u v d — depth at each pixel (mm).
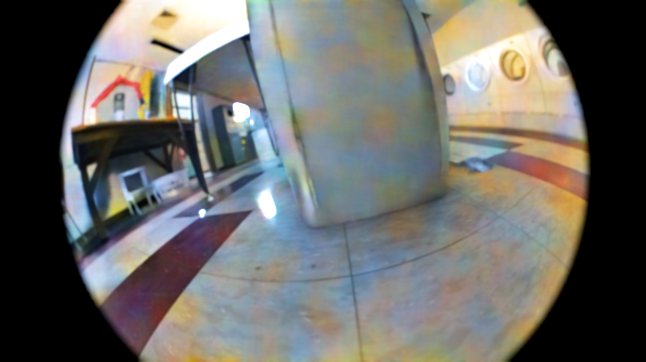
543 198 99
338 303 144
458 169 421
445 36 1949
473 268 115
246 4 186
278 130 269
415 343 67
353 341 91
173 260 232
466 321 60
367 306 131
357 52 224
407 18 191
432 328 75
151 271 171
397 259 189
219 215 503
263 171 1394
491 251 117
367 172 287
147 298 92
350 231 289
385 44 216
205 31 1296
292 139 269
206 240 330
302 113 257
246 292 171
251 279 198
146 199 1276
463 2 814
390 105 251
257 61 234
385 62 228
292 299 158
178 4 496
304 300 155
